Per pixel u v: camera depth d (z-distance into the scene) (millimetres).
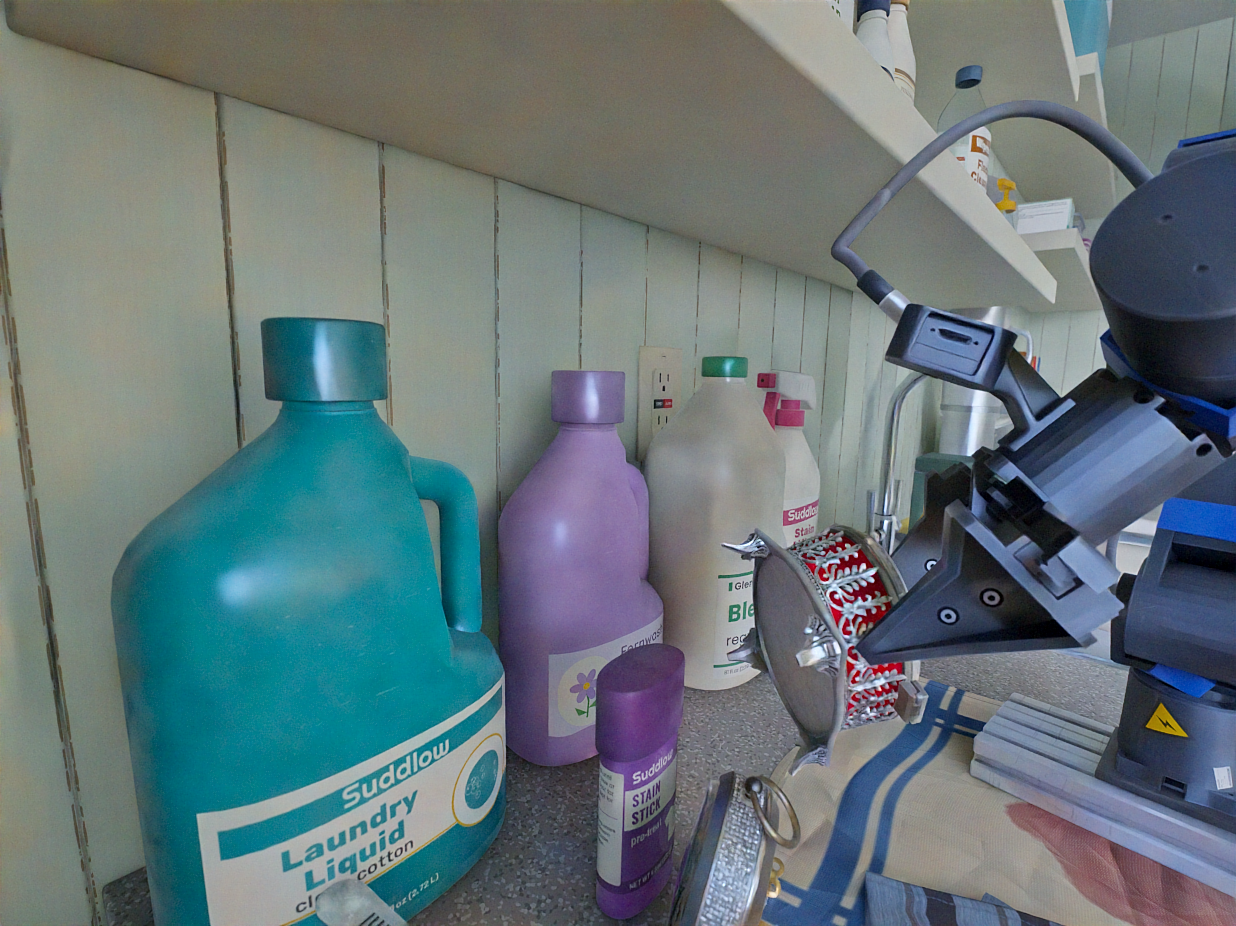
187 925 228
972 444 1213
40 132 251
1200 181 183
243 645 216
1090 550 186
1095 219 2183
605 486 396
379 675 253
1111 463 226
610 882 284
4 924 271
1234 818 308
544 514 374
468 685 296
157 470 298
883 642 254
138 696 216
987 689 510
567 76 275
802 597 278
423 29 237
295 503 235
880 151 357
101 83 264
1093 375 246
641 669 287
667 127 330
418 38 244
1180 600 306
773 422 637
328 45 250
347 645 241
